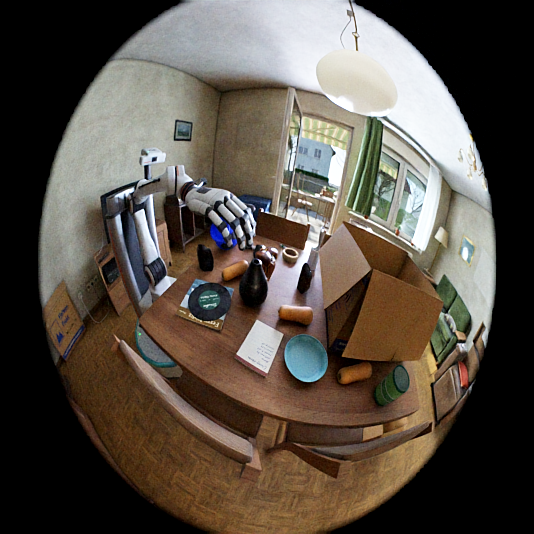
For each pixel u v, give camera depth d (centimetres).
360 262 34.3
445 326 81.8
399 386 24.1
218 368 34.8
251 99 193.2
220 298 53.7
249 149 238.9
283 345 44.2
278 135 214.8
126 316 99.0
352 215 232.4
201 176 247.5
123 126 65.3
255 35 53.7
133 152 97.3
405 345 28.5
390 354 30.0
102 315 81.8
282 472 42.7
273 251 64.2
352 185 200.2
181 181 37.1
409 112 66.1
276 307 56.6
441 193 121.5
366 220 221.0
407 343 28.2
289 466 46.3
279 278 70.9
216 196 35.8
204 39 46.2
